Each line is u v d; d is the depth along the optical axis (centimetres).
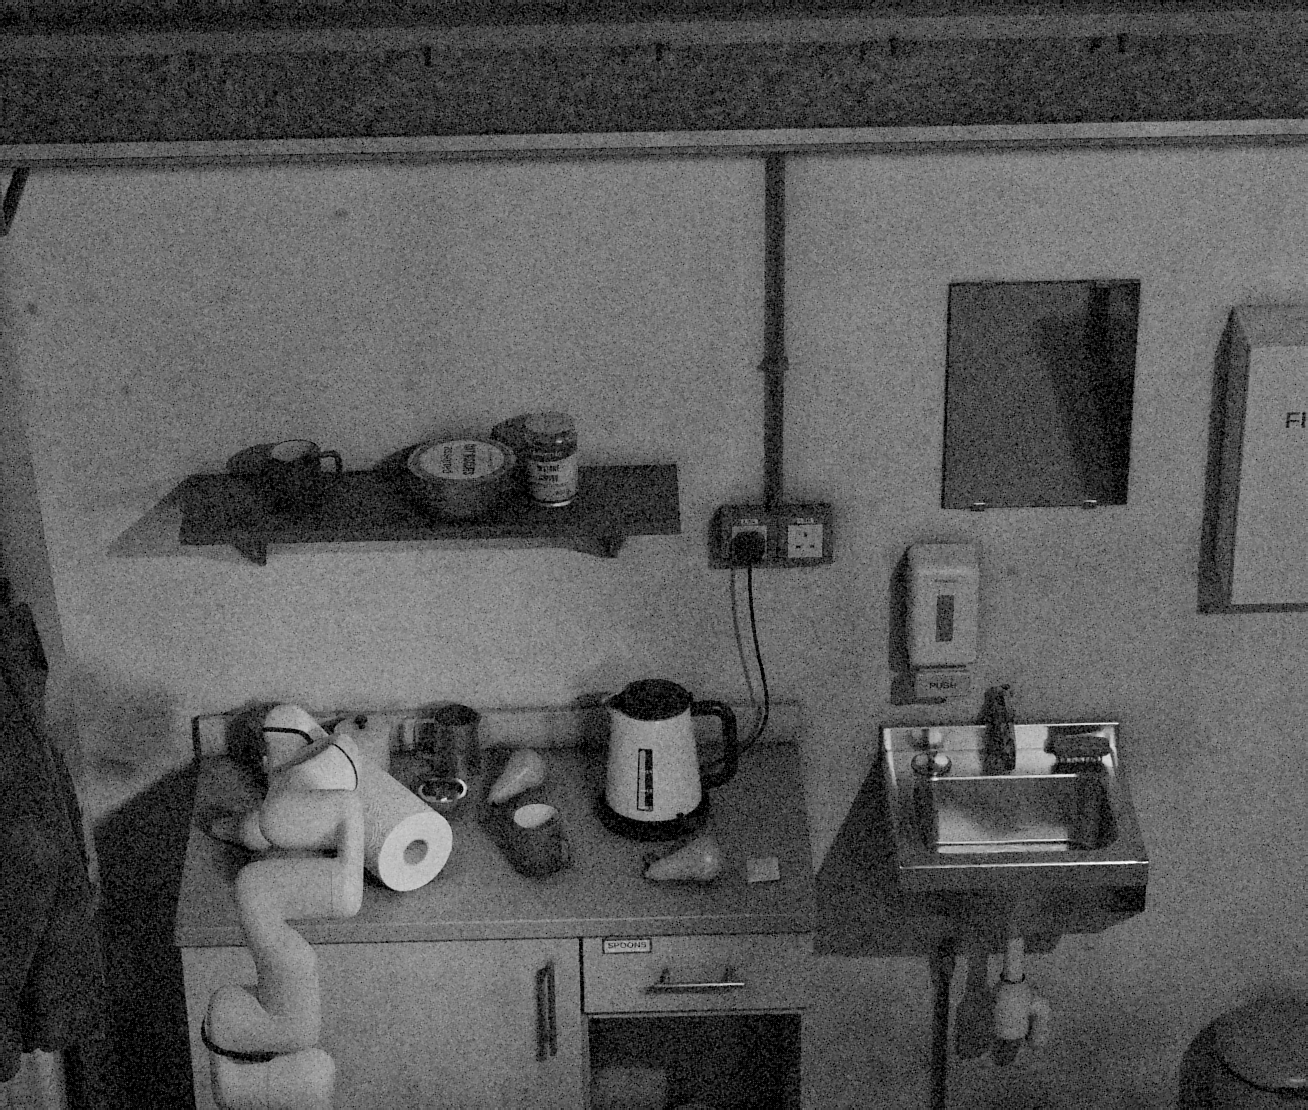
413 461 547.2
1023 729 585.6
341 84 471.9
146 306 545.3
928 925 570.7
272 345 549.1
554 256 542.9
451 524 543.6
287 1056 491.2
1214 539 570.5
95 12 459.2
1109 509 567.3
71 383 551.4
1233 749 590.4
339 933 540.5
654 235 541.6
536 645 576.9
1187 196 540.8
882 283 546.6
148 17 460.3
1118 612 576.7
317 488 546.7
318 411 554.9
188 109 475.0
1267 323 544.0
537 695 581.6
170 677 578.1
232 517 546.4
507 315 547.6
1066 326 550.1
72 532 564.4
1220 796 594.9
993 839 584.5
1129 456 562.0
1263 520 551.8
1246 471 547.4
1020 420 558.0
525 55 468.3
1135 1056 621.3
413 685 580.1
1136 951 610.2
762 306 548.0
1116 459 561.9
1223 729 588.4
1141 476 564.5
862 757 589.2
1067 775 580.3
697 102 476.7
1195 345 553.3
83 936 501.5
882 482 563.8
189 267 542.2
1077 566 572.3
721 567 570.7
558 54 468.4
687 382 554.1
